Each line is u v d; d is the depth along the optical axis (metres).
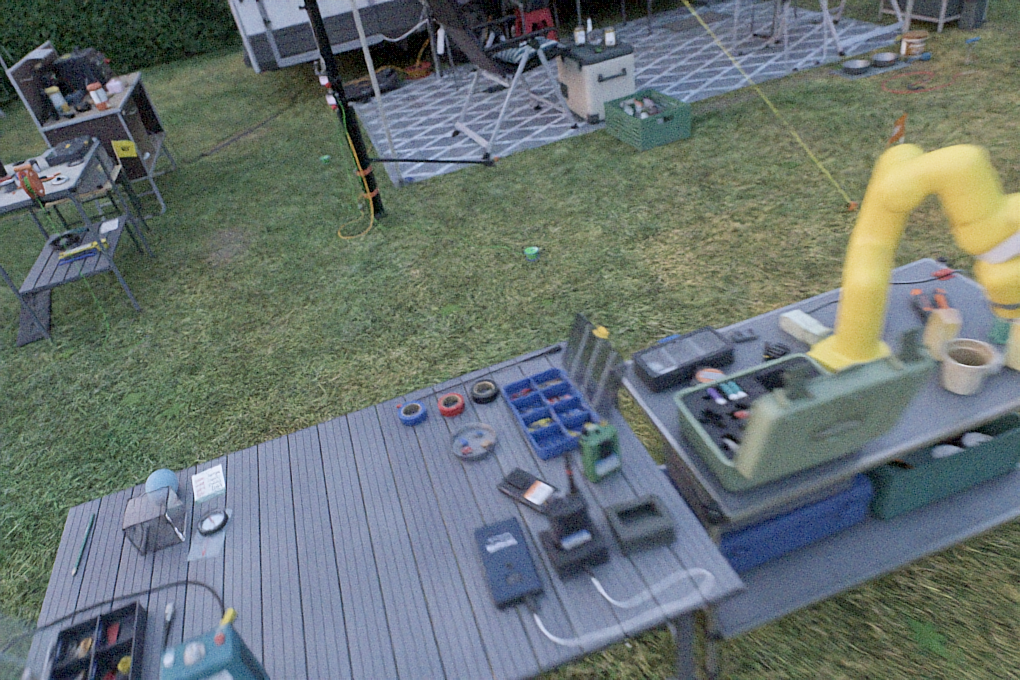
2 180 3.396
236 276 3.738
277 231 4.139
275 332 3.218
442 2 4.125
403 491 1.277
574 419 1.315
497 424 1.378
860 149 3.673
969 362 1.404
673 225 3.346
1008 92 3.896
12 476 2.676
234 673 0.909
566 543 1.057
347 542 1.204
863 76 4.503
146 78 8.801
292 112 6.253
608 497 1.182
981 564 1.722
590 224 3.526
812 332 1.557
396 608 1.081
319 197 4.422
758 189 3.497
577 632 0.996
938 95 4.020
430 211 4.000
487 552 1.106
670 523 1.062
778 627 1.680
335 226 4.051
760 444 1.091
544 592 1.058
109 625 1.147
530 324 2.905
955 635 1.599
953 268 2.706
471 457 1.300
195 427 2.729
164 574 1.219
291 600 1.128
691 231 3.255
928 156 1.152
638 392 1.559
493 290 3.176
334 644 1.050
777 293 2.775
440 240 3.652
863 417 1.126
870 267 1.304
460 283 3.256
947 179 1.132
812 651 1.626
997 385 1.389
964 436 1.722
